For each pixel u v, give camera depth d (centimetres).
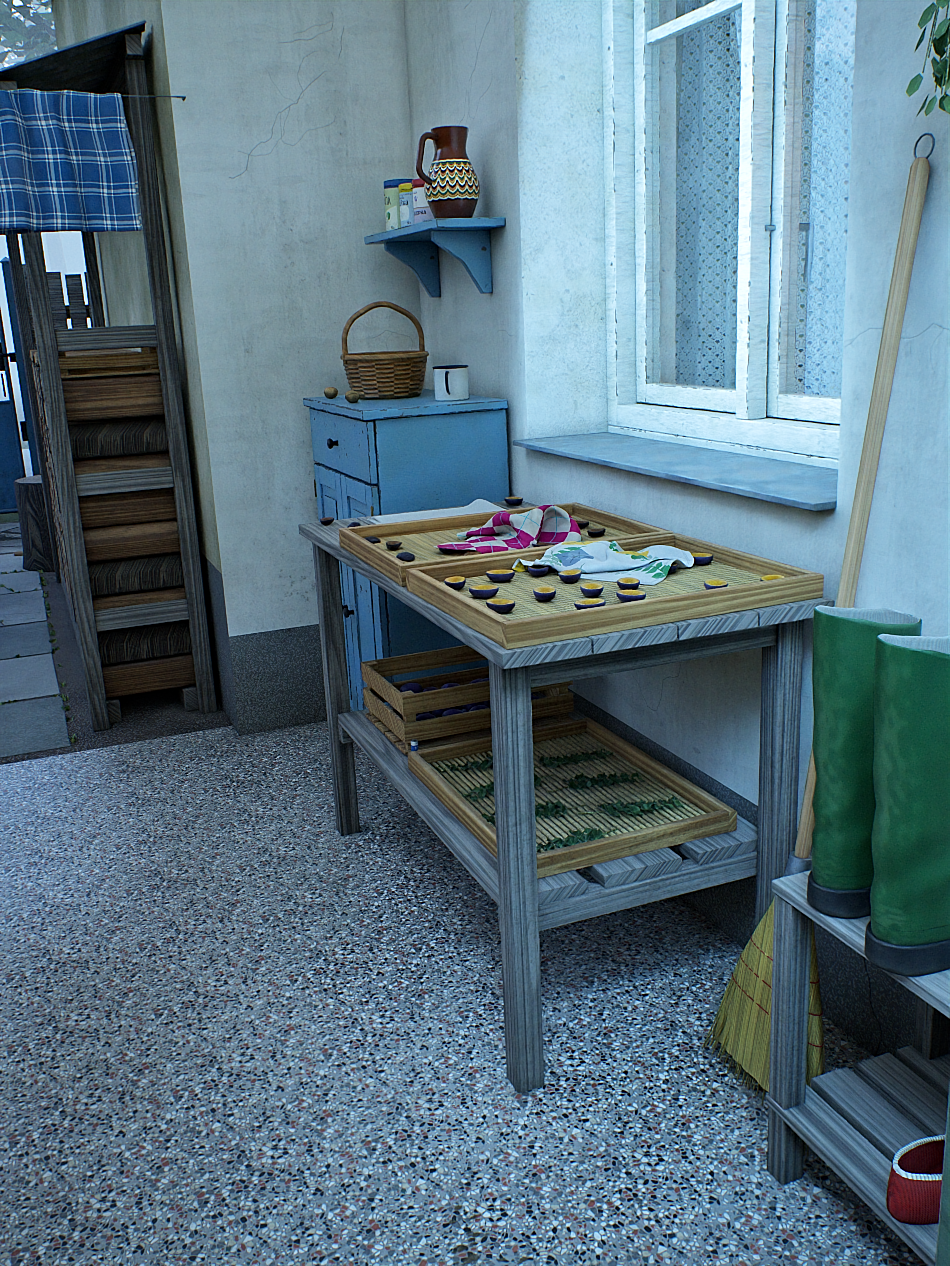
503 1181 158.1
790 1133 153.2
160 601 345.4
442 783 207.5
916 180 143.3
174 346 324.5
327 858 254.8
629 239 261.0
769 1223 148.8
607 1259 144.4
